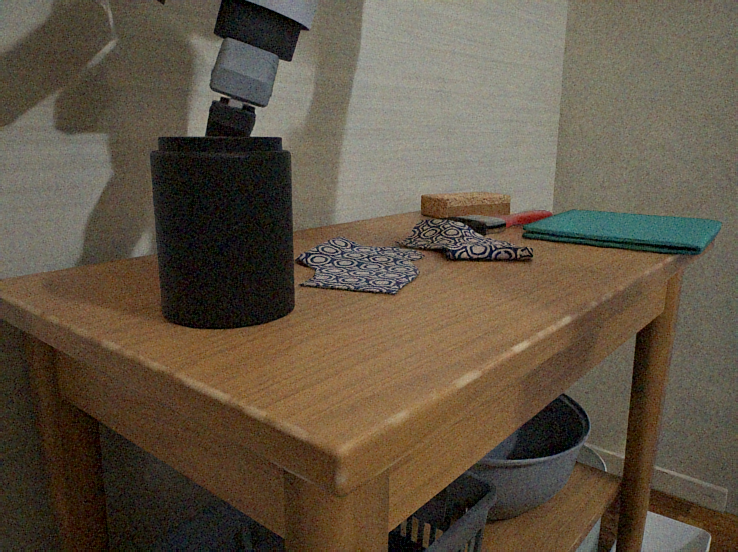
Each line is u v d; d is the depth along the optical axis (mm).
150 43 549
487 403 377
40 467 531
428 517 632
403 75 839
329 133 745
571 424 754
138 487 612
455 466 357
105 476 582
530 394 429
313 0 440
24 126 479
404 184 880
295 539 286
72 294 421
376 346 322
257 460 309
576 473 814
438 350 316
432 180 935
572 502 750
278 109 677
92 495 506
